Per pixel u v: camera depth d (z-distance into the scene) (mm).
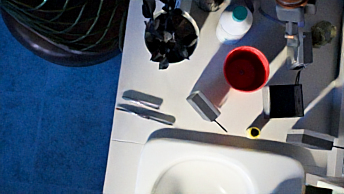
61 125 2206
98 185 2187
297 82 1325
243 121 1354
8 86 2217
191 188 1451
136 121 1352
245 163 1328
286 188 1324
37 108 2211
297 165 1329
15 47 2231
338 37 1375
